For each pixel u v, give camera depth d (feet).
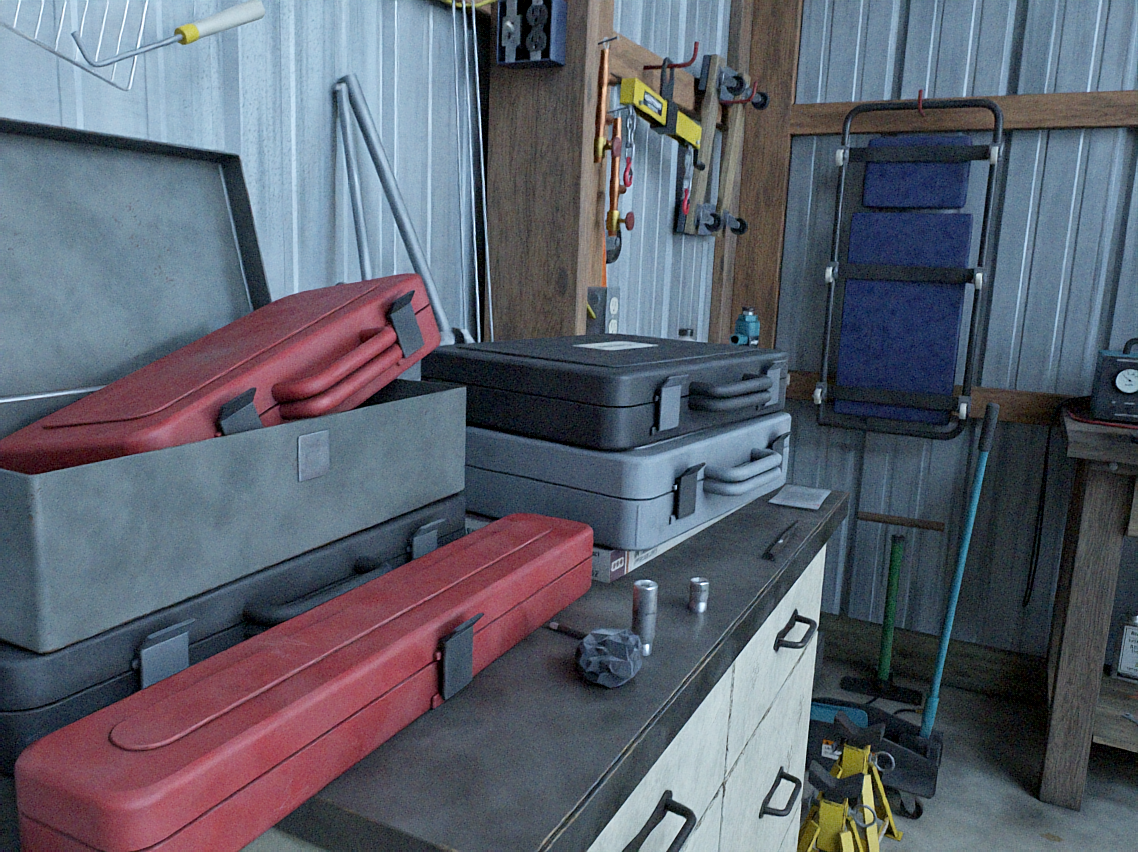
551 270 4.931
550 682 2.375
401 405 2.786
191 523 2.099
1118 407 7.222
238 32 3.571
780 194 9.067
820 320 9.189
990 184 7.982
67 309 2.827
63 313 2.813
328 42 4.008
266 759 1.688
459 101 4.955
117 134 3.156
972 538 8.821
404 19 4.449
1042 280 8.223
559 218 4.863
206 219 3.371
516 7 4.620
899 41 8.536
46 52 2.902
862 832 6.643
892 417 8.687
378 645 2.035
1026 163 8.146
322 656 1.955
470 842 1.718
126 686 2.019
